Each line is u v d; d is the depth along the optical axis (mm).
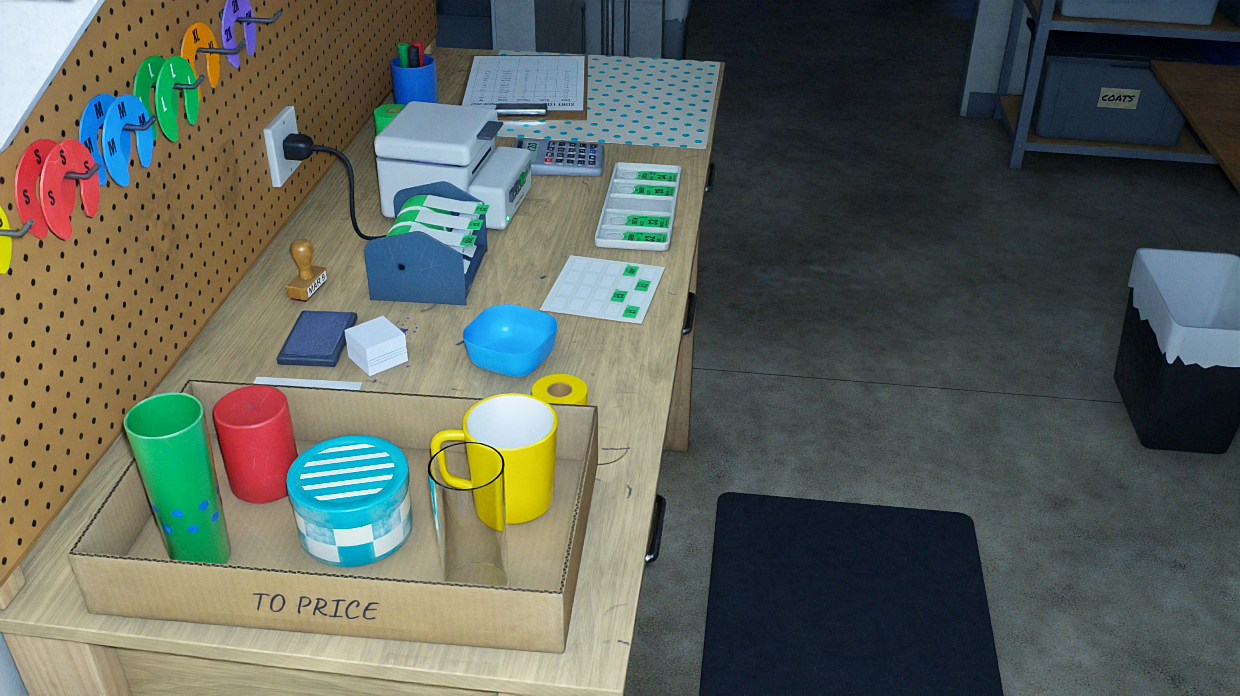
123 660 1161
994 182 3962
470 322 1469
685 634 2256
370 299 1510
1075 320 3228
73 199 1067
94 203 1061
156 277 1272
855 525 2513
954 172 4023
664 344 1432
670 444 2717
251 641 1027
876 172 4014
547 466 1128
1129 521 2538
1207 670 2187
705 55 4969
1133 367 2826
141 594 1026
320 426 1244
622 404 1328
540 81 2151
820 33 5232
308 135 1673
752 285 3365
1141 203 3846
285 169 1572
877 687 2145
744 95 4591
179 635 1031
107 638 1037
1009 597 2345
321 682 1138
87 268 1134
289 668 1133
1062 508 2572
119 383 1212
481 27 3635
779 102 4535
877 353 3079
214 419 1135
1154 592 2358
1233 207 3833
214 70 1325
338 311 1487
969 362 3049
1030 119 3953
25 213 996
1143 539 2490
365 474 1101
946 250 3555
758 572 2392
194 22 1307
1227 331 2522
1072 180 3985
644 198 1753
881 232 3647
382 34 1960
